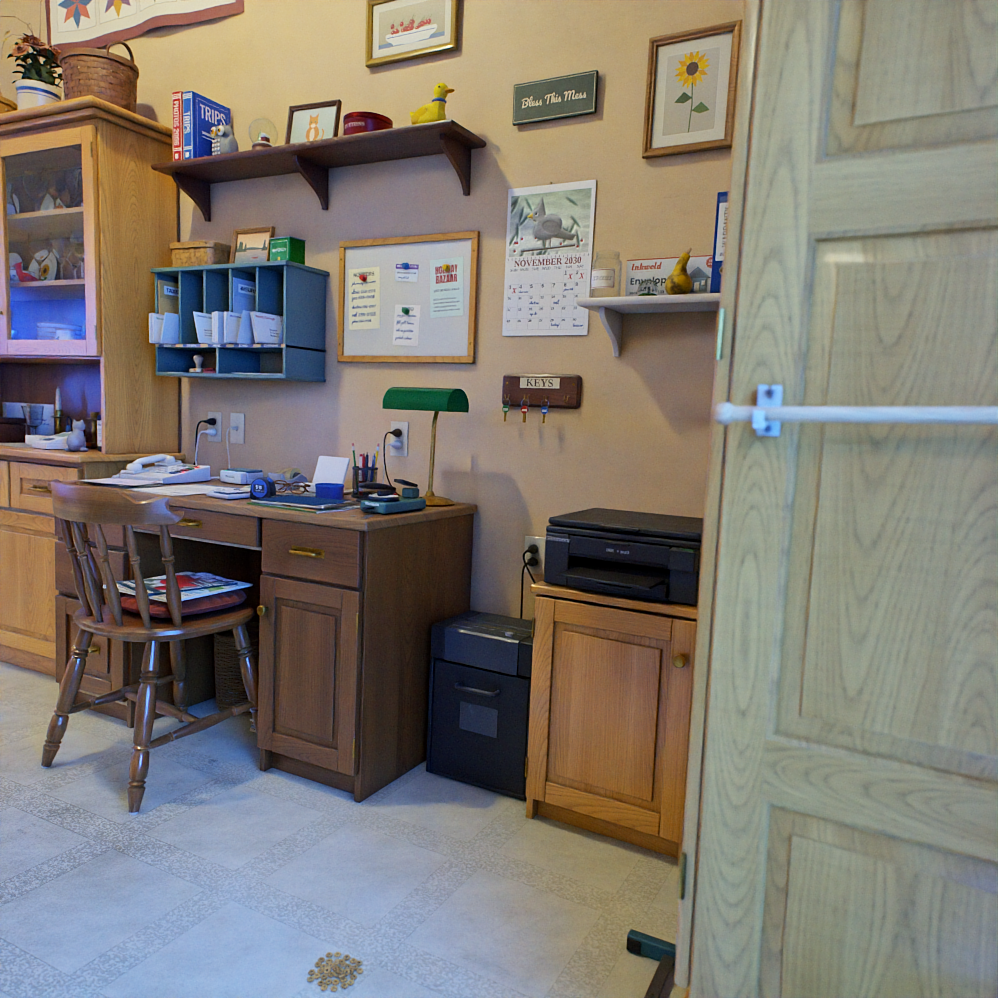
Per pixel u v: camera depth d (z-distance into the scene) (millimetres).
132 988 1451
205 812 2063
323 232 2756
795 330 942
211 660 2830
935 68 861
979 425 863
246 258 2791
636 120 2211
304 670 2174
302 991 1454
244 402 2991
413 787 2238
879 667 927
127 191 2875
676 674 1853
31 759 2332
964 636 884
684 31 2110
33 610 2967
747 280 964
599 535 1947
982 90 843
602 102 2253
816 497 948
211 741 2491
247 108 2877
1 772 2248
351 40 2642
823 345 935
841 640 944
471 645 2223
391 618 2188
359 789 2134
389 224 2624
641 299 2055
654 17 2169
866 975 959
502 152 2411
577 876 1843
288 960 1532
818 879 977
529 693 2145
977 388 862
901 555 907
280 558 2184
